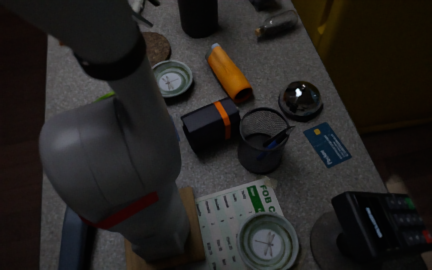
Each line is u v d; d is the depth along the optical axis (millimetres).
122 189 266
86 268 525
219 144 638
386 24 1030
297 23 795
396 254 386
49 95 703
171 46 766
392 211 435
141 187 273
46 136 255
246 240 537
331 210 571
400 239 408
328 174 603
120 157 255
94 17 186
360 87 1308
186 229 506
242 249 524
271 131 619
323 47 1106
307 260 531
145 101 234
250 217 543
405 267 524
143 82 229
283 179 600
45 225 567
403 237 415
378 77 1268
